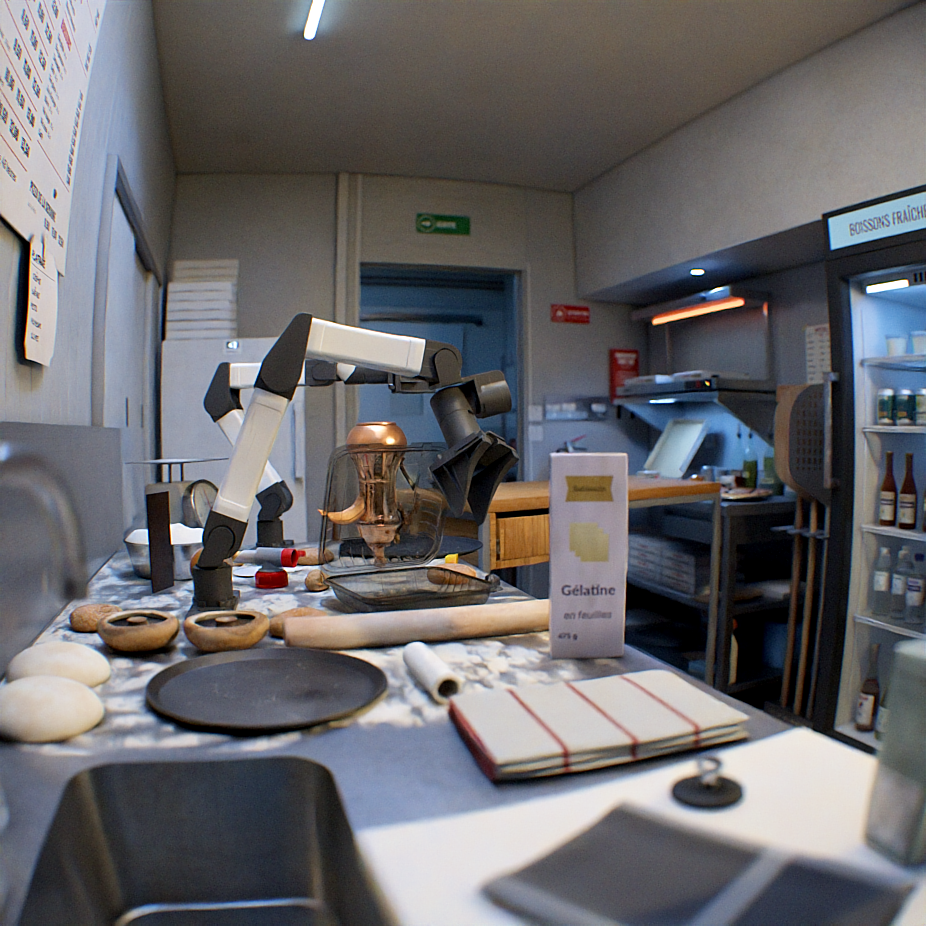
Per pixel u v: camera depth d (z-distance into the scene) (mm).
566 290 4176
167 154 2952
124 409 2067
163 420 2870
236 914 572
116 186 1645
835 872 332
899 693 352
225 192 3546
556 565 877
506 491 2303
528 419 4153
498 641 971
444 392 1192
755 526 2805
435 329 6375
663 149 3207
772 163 2503
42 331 1074
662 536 3598
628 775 563
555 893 341
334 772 575
